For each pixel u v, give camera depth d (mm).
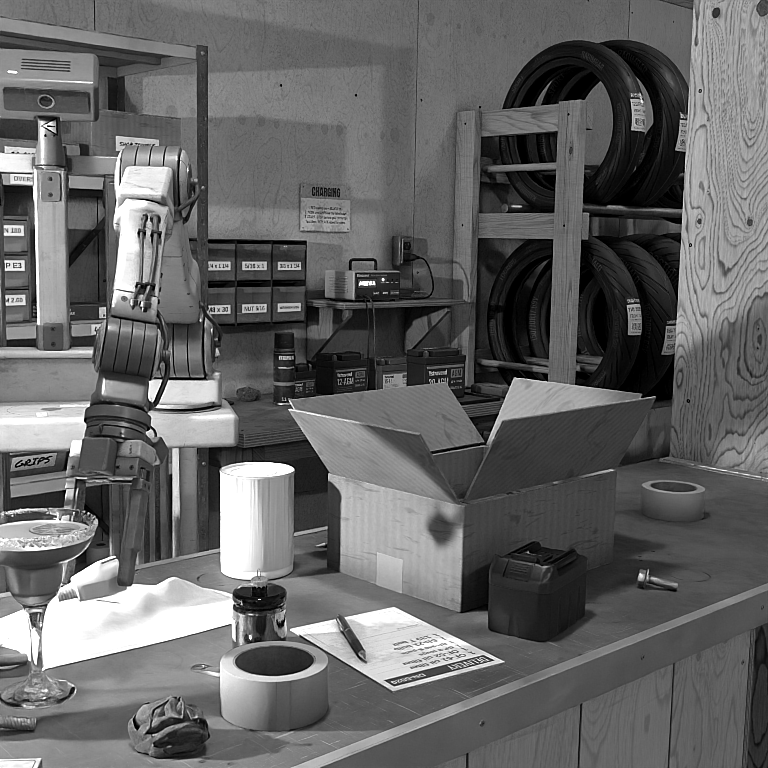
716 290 2276
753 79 2181
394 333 3867
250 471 1490
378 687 1119
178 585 1350
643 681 1361
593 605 1387
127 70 2981
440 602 1371
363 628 1282
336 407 1597
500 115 3852
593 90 4470
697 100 2276
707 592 1448
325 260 3620
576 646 1244
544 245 3875
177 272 1495
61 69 1617
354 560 1481
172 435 1596
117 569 1124
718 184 2255
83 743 983
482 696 1099
